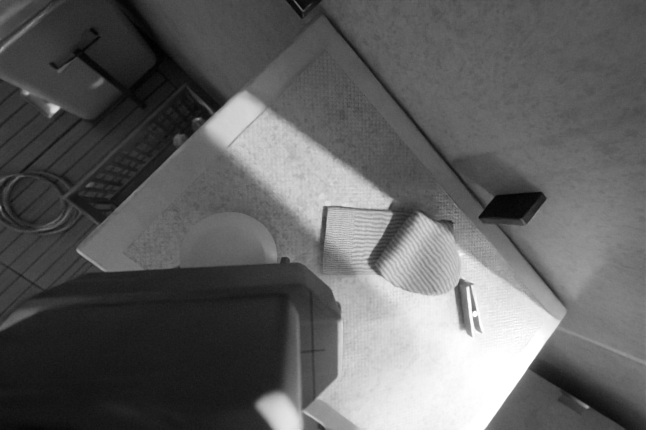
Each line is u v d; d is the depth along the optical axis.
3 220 0.907
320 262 0.254
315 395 0.086
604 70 0.138
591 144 0.171
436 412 0.301
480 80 0.191
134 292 0.073
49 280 0.964
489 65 0.178
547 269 0.317
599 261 0.246
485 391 0.317
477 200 0.309
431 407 0.299
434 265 0.254
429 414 0.298
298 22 0.288
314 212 0.249
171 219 0.219
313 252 0.252
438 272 0.254
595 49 0.134
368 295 0.269
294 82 0.237
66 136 0.948
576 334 0.398
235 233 0.129
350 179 0.256
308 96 0.241
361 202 0.261
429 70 0.215
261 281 0.080
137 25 0.978
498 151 0.230
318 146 0.246
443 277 0.254
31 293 0.953
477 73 0.188
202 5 0.432
